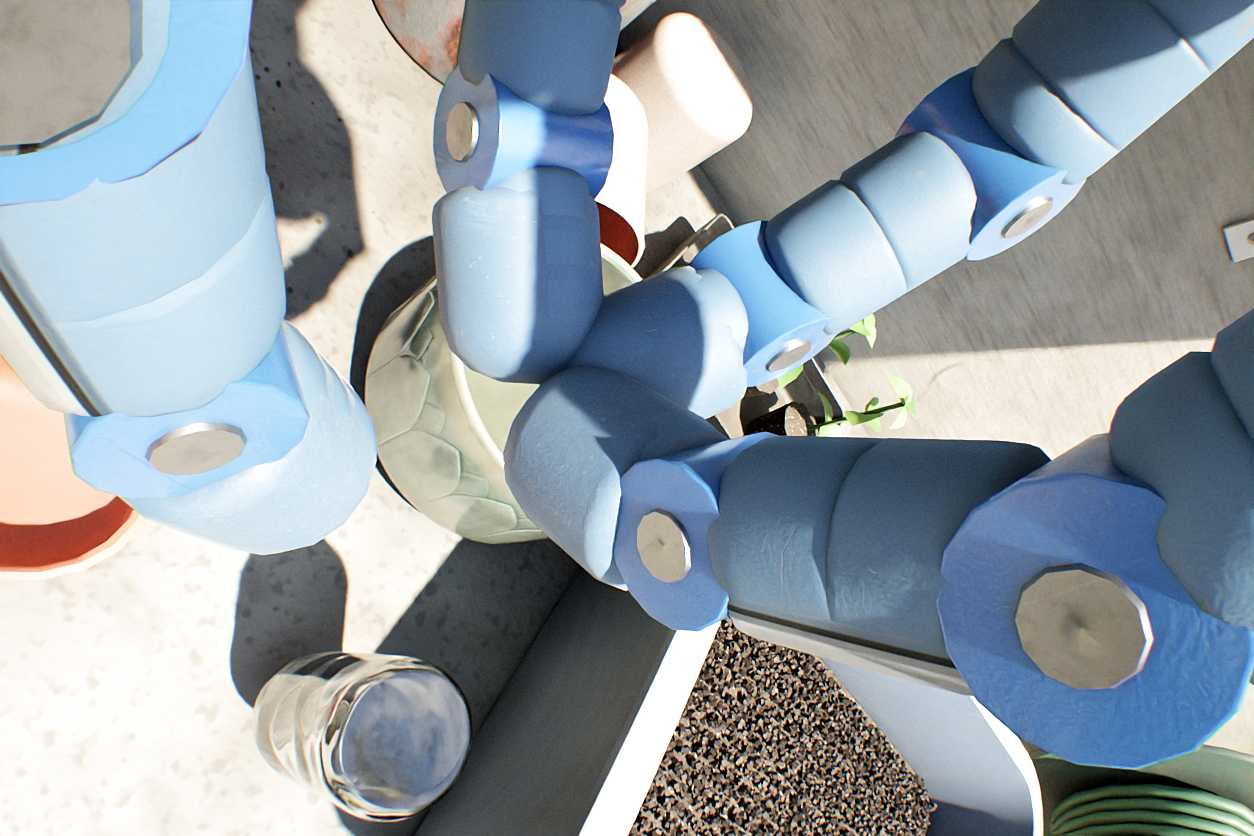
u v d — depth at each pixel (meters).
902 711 0.367
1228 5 0.057
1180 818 0.581
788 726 0.324
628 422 0.068
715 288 0.085
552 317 0.079
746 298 0.085
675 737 0.265
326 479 0.061
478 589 0.293
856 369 0.554
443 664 0.274
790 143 0.462
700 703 0.281
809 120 0.446
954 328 0.494
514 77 0.072
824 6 0.398
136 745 0.194
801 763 0.324
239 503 0.053
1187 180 0.365
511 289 0.077
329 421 0.059
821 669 0.344
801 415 0.433
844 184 0.084
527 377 0.083
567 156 0.079
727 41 0.437
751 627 0.057
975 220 0.079
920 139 0.081
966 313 0.482
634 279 0.290
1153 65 0.064
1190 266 0.392
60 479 0.189
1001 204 0.076
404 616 0.268
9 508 0.178
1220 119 0.337
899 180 0.080
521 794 0.217
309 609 0.243
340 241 0.285
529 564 0.314
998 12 0.358
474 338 0.079
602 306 0.085
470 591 0.290
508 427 0.311
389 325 0.259
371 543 0.265
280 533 0.061
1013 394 0.505
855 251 0.081
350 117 0.301
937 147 0.079
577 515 0.067
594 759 0.205
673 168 0.410
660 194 0.452
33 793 0.170
